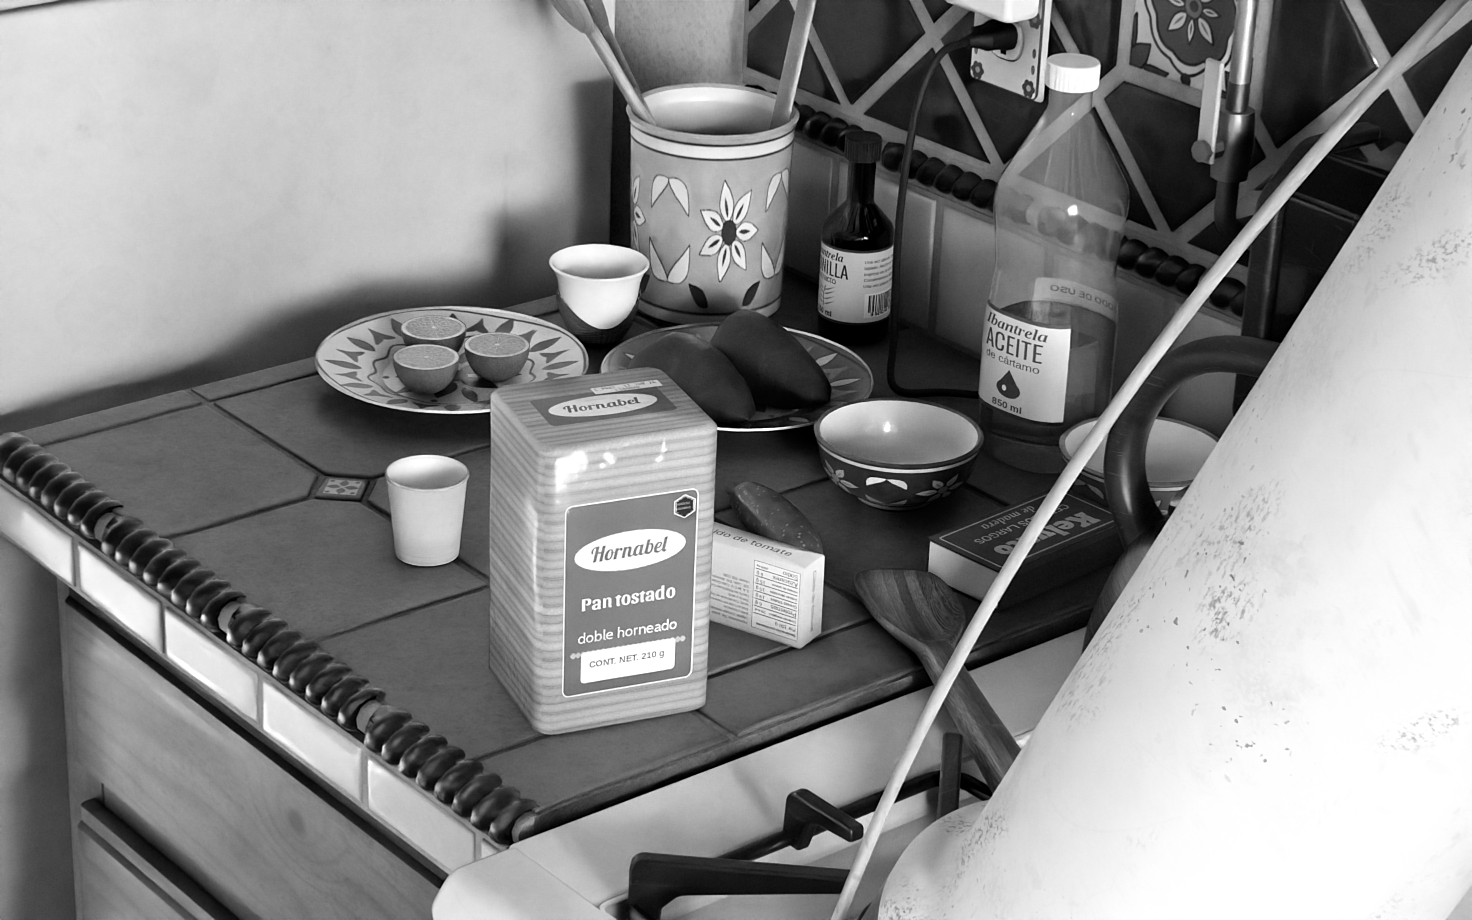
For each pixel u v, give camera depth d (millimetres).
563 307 2247
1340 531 819
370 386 2149
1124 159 2101
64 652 2174
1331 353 823
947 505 2037
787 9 2336
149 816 2080
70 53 2136
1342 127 817
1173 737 869
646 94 2305
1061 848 907
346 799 1873
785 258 2407
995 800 954
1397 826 853
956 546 1920
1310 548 827
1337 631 827
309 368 2206
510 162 2413
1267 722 847
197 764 2005
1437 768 840
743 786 1712
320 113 2284
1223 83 2012
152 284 2243
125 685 2061
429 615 1871
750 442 2117
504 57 2375
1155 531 1692
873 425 2076
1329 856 860
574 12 2212
